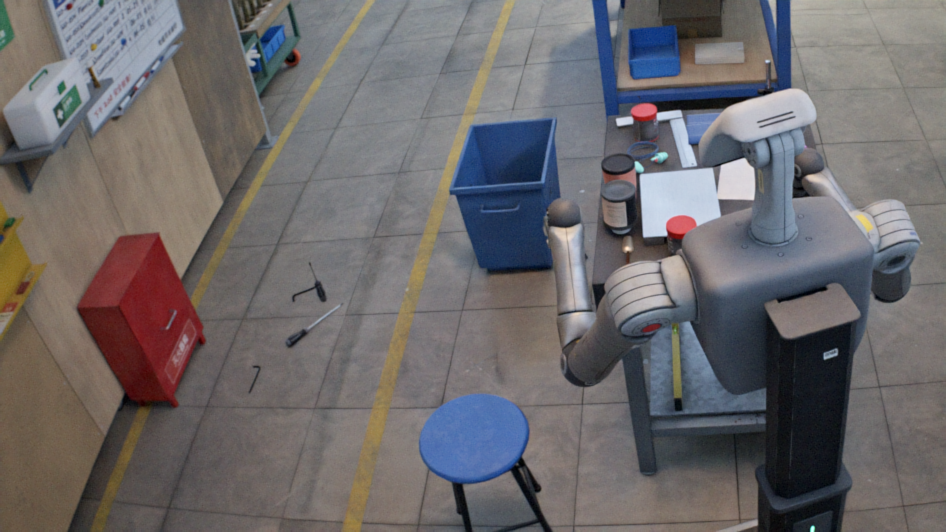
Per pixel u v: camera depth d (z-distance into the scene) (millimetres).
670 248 2281
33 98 2228
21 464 2312
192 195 3718
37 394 2465
